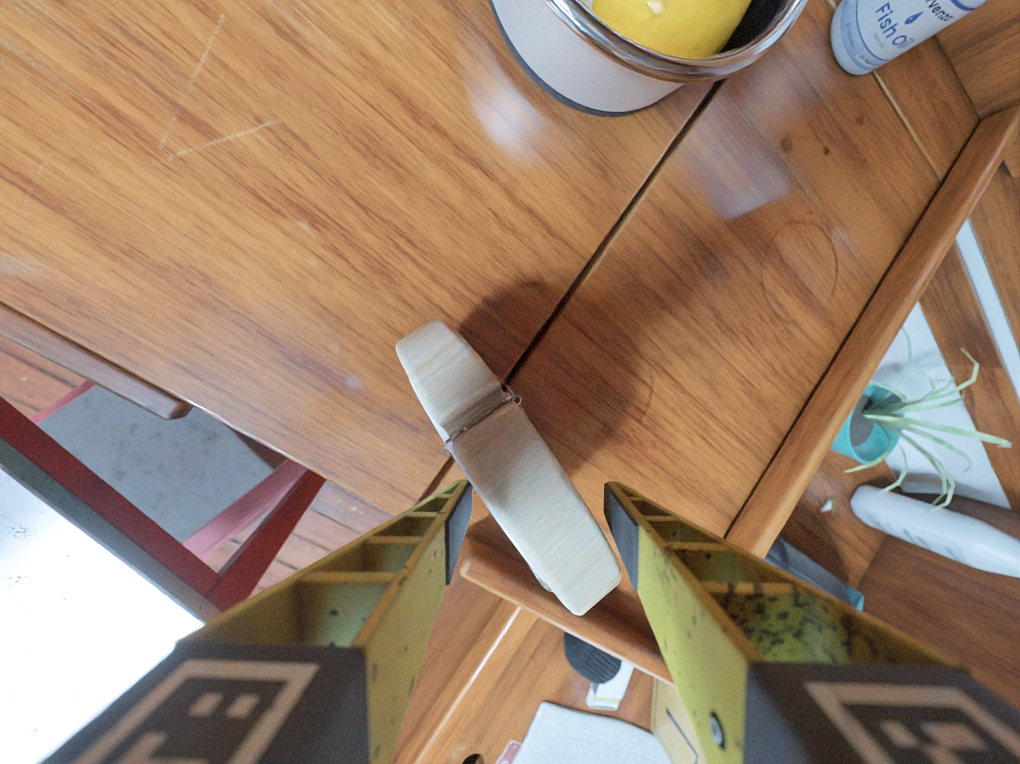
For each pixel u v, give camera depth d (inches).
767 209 9.71
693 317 9.37
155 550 9.81
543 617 7.84
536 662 18.49
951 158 11.50
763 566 2.50
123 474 20.43
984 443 19.87
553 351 8.39
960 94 11.35
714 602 2.08
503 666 17.03
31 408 28.73
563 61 6.60
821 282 10.46
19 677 8.57
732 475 10.20
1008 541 18.00
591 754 19.76
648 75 5.79
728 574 2.77
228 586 10.84
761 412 10.28
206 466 21.49
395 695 2.10
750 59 6.11
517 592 7.47
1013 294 14.73
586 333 8.58
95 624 8.88
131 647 9.12
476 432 3.58
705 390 9.68
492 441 3.55
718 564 2.76
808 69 9.66
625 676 19.36
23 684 8.60
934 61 10.91
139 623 9.13
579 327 8.52
